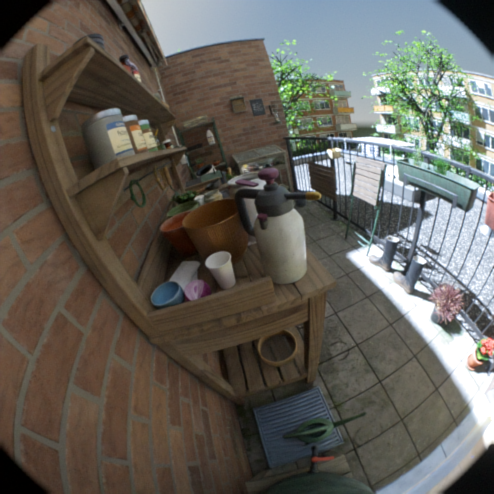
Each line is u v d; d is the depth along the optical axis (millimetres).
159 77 1840
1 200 111
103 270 312
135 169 710
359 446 494
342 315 1245
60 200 225
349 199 2732
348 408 712
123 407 236
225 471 367
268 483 316
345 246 1859
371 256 1567
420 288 1142
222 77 2185
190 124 2286
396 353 855
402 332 947
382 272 1429
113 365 279
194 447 346
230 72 2157
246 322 473
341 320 1217
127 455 156
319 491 134
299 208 2846
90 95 285
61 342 183
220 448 460
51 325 178
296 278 471
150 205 806
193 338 470
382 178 1248
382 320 1088
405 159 913
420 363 716
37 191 196
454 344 653
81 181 225
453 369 533
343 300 1348
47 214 222
